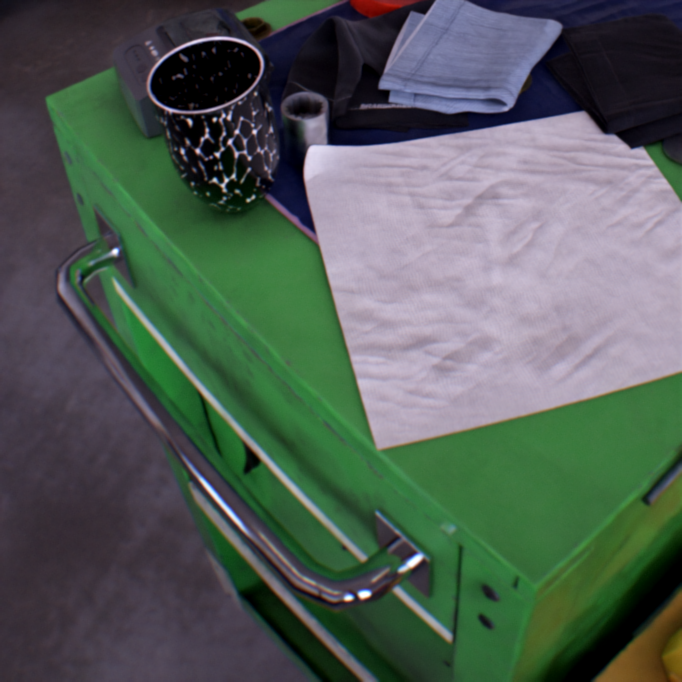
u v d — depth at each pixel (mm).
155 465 1480
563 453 428
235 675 1138
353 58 683
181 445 510
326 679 1011
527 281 529
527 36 724
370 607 771
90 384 1625
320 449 494
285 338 490
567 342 489
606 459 423
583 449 429
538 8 799
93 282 1862
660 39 727
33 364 1650
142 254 617
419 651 725
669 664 515
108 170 607
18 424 1518
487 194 593
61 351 1688
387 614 739
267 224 569
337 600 429
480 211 579
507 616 400
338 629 934
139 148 629
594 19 784
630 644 571
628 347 486
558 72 703
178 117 507
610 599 537
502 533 387
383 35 727
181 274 560
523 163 620
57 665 1101
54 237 1971
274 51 735
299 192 593
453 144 637
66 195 2097
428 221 571
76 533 1333
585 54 710
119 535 1343
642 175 610
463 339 491
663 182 605
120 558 1303
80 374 1644
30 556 1275
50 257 1915
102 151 624
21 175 2148
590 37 731
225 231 562
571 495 405
